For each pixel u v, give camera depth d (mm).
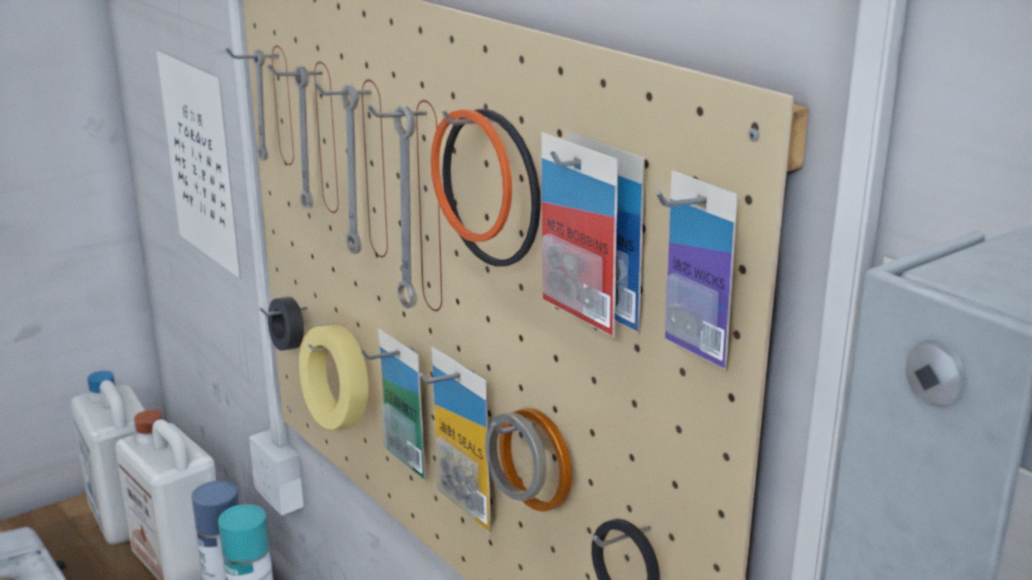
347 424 1293
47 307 1882
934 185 685
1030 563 697
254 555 1579
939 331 204
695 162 809
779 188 753
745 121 762
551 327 999
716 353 817
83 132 1824
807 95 744
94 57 1796
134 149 1844
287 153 1339
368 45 1130
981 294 204
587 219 865
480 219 1047
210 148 1581
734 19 777
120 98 1837
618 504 985
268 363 1570
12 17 1706
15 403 1903
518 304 1032
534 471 1002
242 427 1762
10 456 1928
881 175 709
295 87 1280
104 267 1918
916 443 215
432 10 1025
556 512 1067
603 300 876
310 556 1666
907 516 221
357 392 1267
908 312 209
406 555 1404
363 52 1141
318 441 1478
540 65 921
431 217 1115
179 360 1929
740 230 790
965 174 667
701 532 905
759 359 806
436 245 1121
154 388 2047
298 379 1480
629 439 950
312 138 1278
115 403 1783
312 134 1275
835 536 237
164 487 1674
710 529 895
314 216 1323
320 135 1260
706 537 901
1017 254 221
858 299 738
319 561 1643
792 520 852
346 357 1263
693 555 920
